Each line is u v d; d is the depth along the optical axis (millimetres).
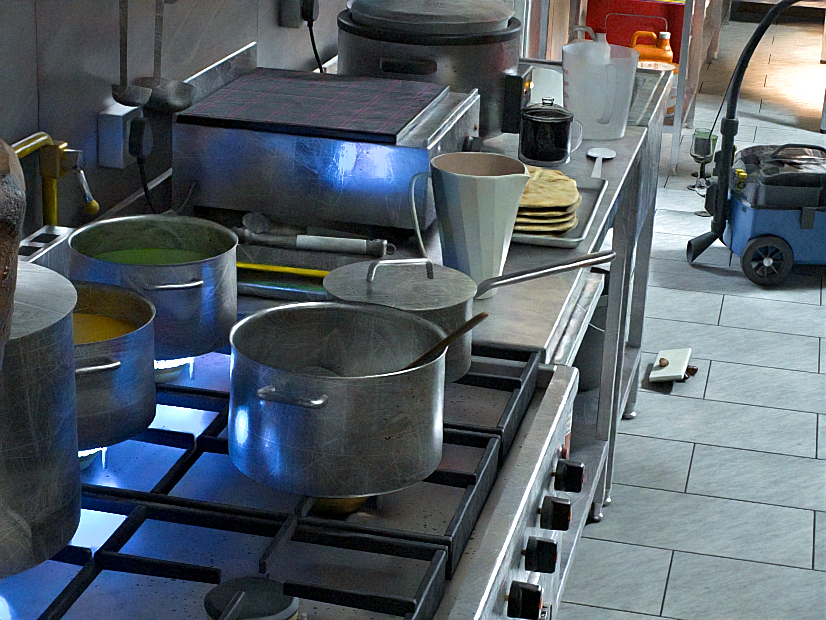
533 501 1976
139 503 1816
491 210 2438
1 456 1581
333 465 1803
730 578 3624
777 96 8224
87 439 1895
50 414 1621
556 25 7478
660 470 4124
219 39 3150
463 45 3195
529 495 1939
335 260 2588
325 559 1828
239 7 3240
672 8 7516
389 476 1827
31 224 2448
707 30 8700
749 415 4471
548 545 2025
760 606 3515
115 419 1909
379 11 3228
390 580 1790
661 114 4085
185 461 1921
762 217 5420
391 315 1981
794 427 4408
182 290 2143
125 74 2512
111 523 1884
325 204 2769
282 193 2780
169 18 2887
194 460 1950
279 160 2763
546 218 2782
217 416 2042
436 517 1933
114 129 2634
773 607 3513
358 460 1805
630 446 4251
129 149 2660
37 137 2374
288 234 2764
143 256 2301
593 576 3608
